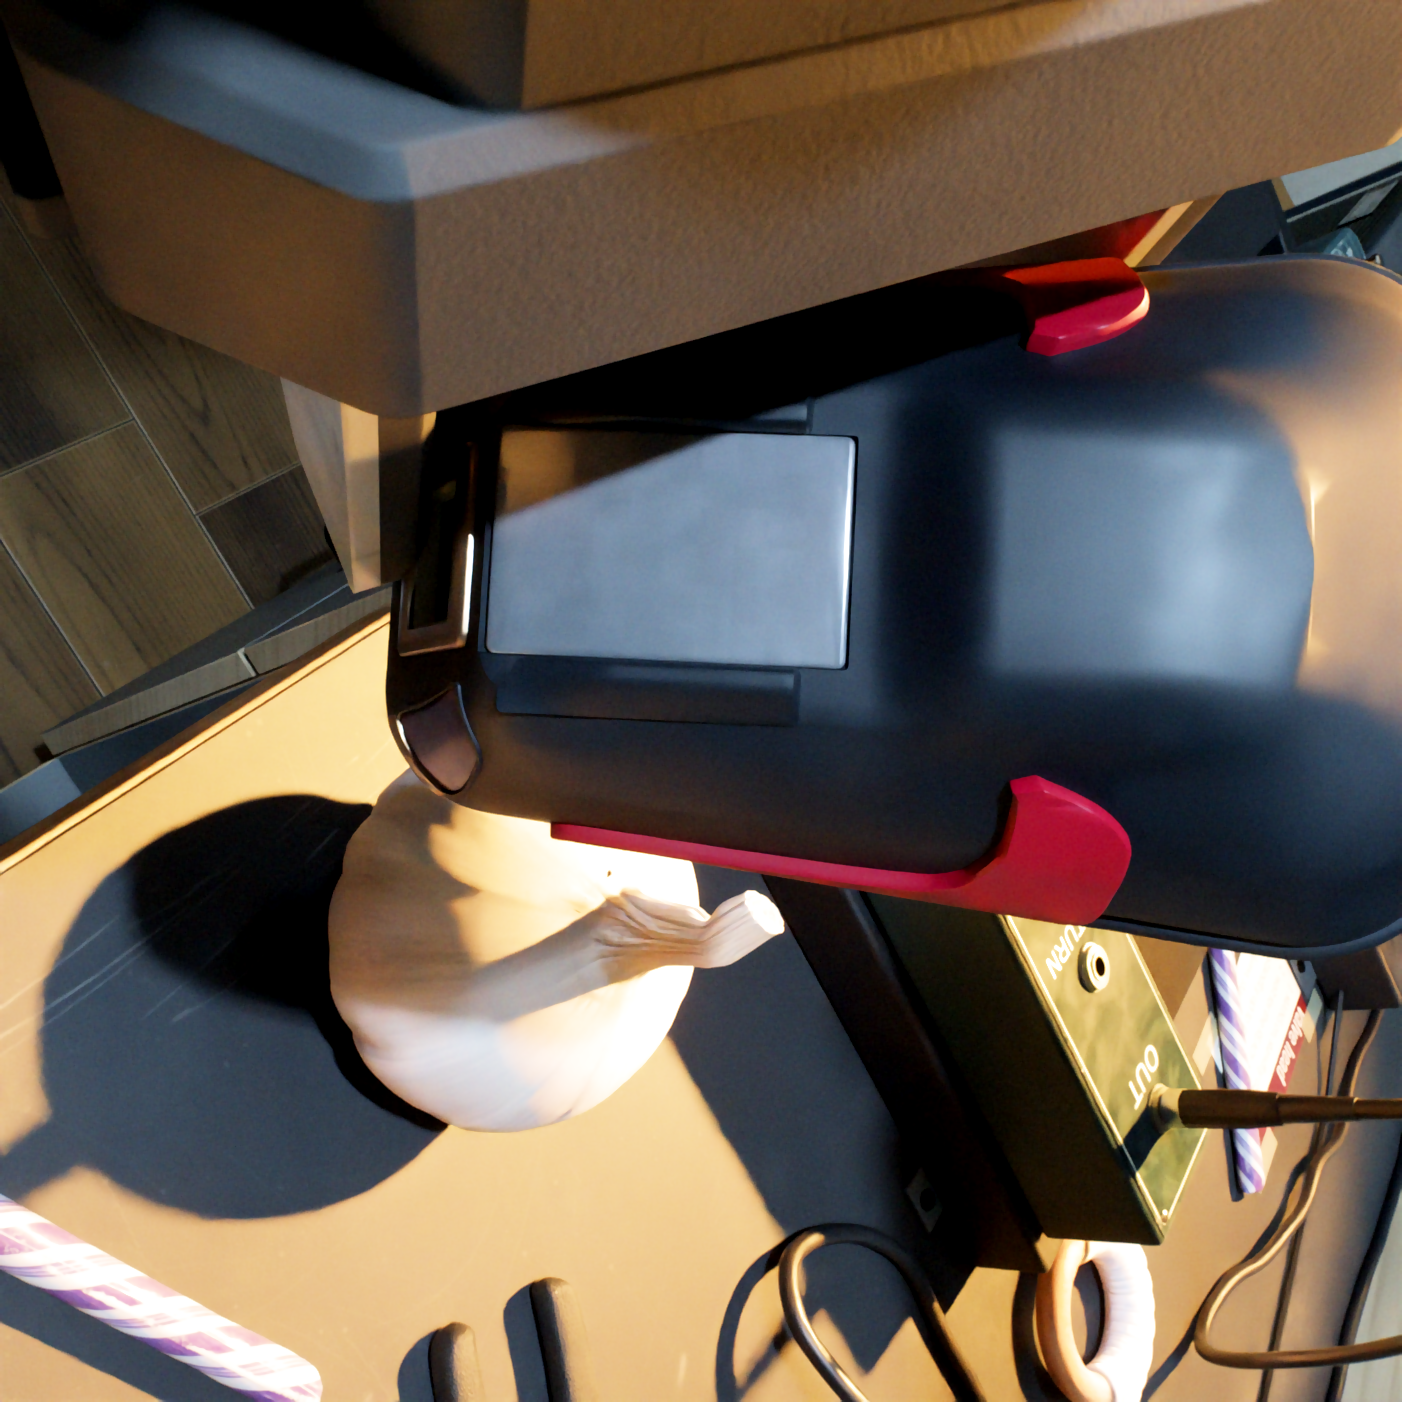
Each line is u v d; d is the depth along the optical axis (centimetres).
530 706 13.8
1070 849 13.8
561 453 13.9
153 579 121.3
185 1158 33.3
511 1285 39.0
